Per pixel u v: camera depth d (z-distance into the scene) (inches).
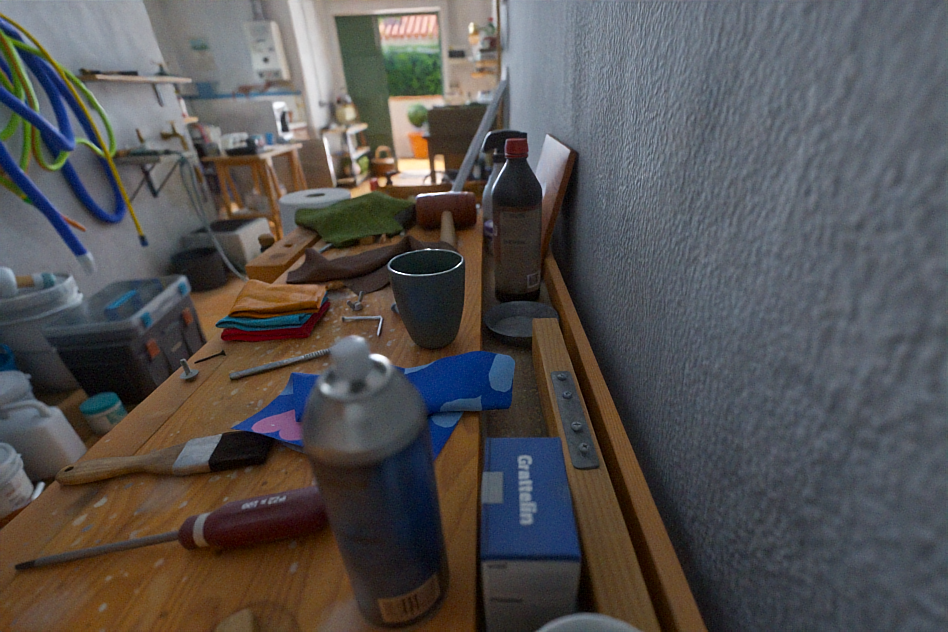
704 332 11.34
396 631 9.29
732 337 10.04
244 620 9.03
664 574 10.34
